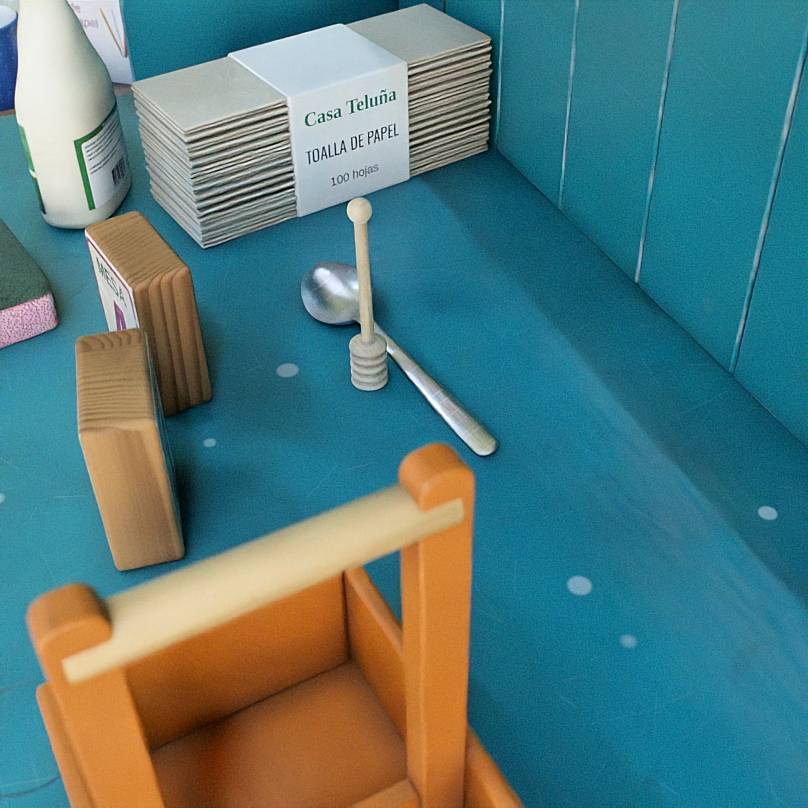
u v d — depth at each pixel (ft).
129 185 2.467
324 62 2.315
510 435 1.808
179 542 1.587
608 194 2.141
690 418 1.828
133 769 0.867
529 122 2.382
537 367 1.945
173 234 2.332
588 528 1.642
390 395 1.896
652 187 1.997
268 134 2.220
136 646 0.780
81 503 1.713
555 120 2.268
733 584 1.551
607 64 2.022
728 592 1.540
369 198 2.427
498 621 1.512
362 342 1.870
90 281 2.201
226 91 2.223
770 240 1.707
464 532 0.899
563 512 1.669
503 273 2.180
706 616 1.508
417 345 2.005
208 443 1.814
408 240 2.287
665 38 1.830
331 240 2.295
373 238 2.297
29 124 2.195
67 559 1.623
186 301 1.748
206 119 2.125
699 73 1.767
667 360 1.950
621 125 2.031
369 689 1.405
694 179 1.856
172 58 2.794
